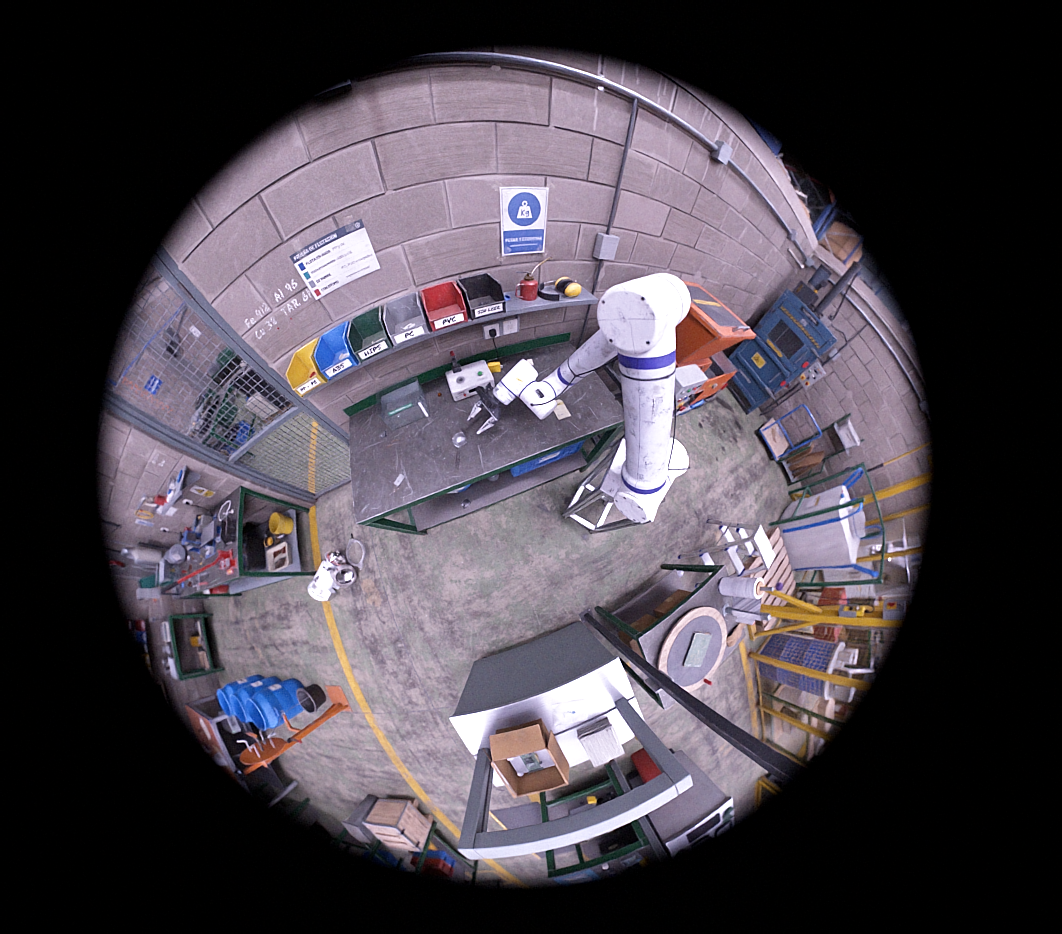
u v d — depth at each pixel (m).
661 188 0.401
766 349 1.484
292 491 1.438
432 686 1.187
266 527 1.462
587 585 1.520
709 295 0.799
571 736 0.560
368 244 0.438
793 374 1.260
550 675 0.811
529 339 1.208
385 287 0.622
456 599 1.491
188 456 0.469
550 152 0.294
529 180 0.397
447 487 0.944
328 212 0.267
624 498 0.678
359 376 0.934
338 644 1.253
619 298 0.277
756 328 1.501
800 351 1.054
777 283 0.950
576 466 1.677
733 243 0.631
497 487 1.621
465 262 0.665
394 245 0.491
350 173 0.192
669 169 0.298
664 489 0.651
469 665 1.281
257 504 1.226
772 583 1.198
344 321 0.652
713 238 0.629
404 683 1.177
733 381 2.226
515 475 1.615
